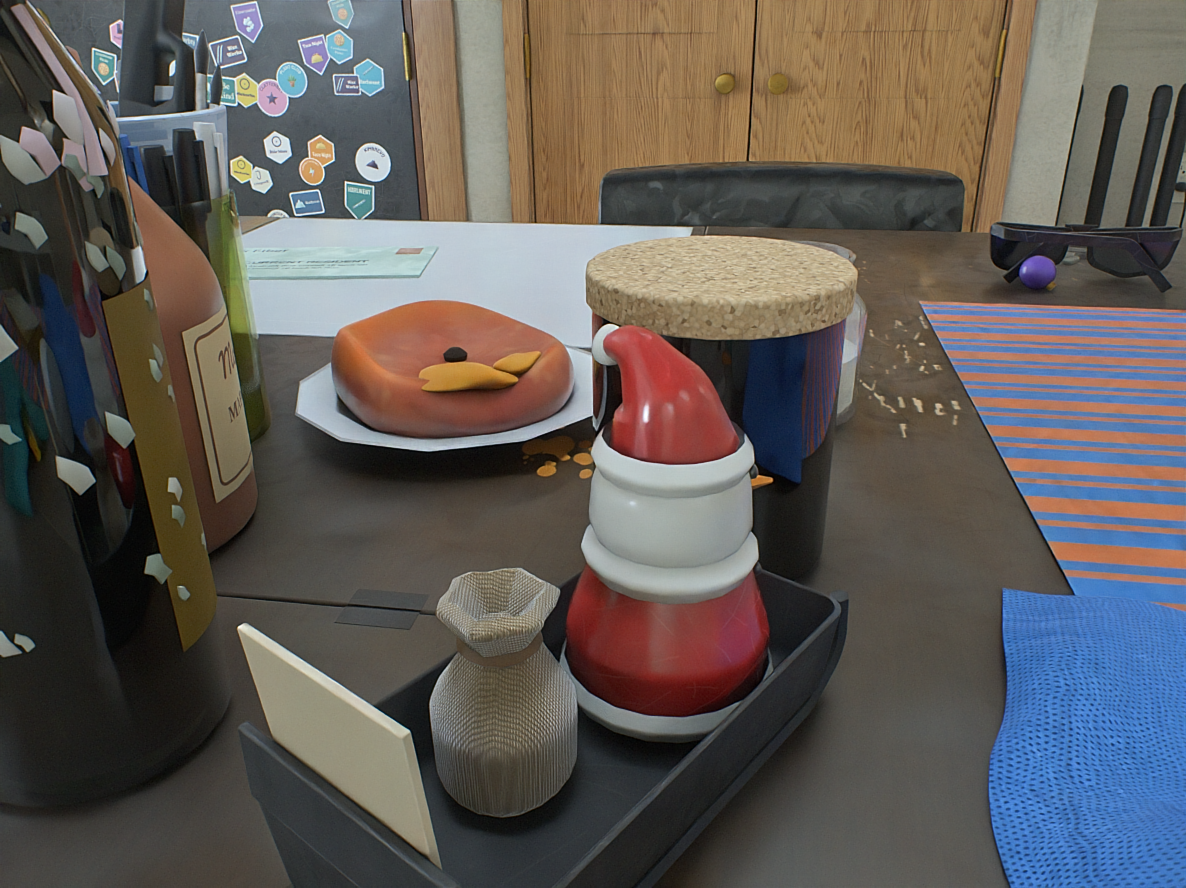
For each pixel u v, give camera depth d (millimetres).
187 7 1987
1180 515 392
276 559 371
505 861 224
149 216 343
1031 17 1689
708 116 1876
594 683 255
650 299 299
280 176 2101
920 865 235
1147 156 1968
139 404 234
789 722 276
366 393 444
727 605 246
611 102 1900
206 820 251
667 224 995
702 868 235
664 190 987
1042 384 531
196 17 1992
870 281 742
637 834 208
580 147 1949
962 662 307
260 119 2056
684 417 230
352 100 2001
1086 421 482
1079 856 223
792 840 242
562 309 679
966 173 1830
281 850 212
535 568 363
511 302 697
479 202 2037
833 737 276
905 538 380
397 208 2080
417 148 2013
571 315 665
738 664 248
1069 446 455
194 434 353
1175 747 266
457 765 227
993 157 1795
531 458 453
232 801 257
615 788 246
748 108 1857
